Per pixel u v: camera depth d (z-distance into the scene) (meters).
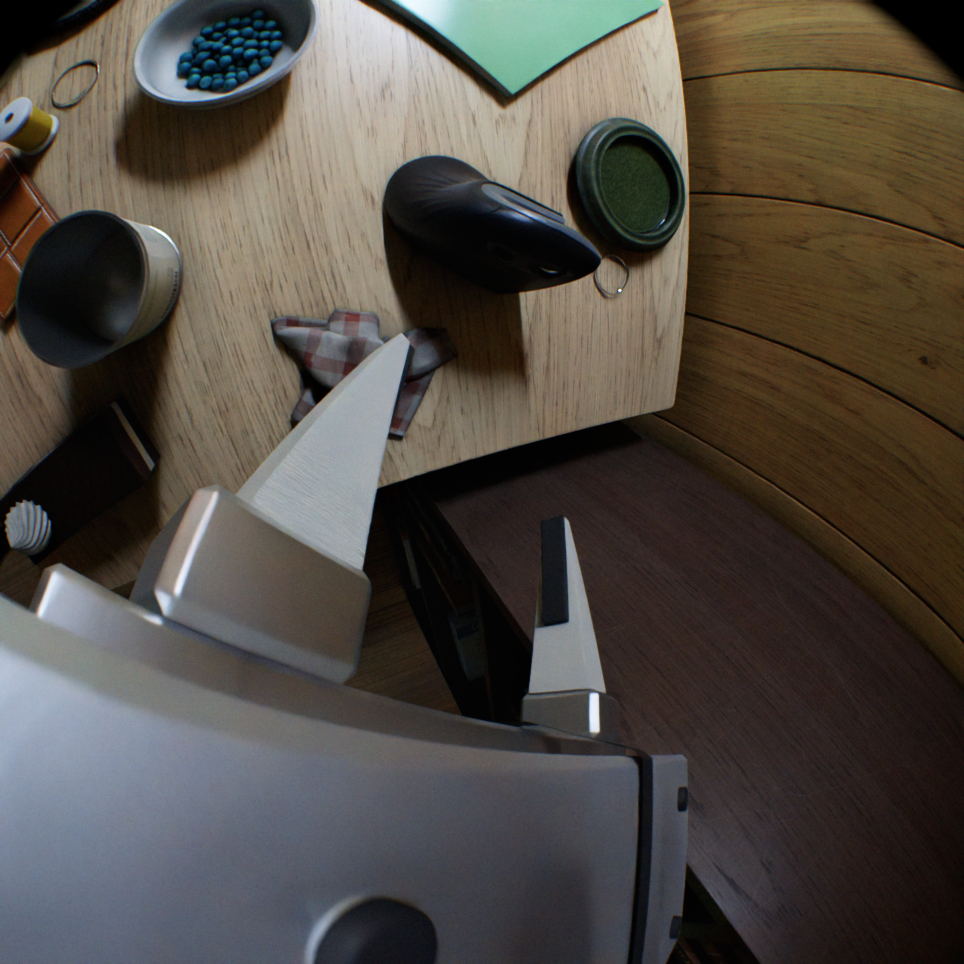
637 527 0.340
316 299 0.208
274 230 0.170
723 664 0.228
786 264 0.223
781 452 0.312
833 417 0.246
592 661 0.097
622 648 0.249
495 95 0.156
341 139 0.149
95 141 0.074
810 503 0.297
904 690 0.173
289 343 0.211
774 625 0.243
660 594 0.280
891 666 0.190
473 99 0.155
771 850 0.133
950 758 0.119
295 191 0.160
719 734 0.193
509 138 0.180
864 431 0.222
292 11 0.064
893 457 0.202
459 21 0.103
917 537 0.196
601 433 0.481
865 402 0.212
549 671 0.096
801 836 0.132
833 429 0.250
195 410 0.211
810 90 0.093
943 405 0.146
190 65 0.068
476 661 0.982
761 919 0.105
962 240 0.072
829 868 0.111
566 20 0.111
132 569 0.243
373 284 0.217
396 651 1.586
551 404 0.327
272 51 0.085
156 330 0.171
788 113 0.126
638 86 0.165
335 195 0.172
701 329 0.343
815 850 0.123
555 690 0.093
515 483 0.407
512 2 0.096
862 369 0.203
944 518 0.168
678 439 0.439
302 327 0.209
